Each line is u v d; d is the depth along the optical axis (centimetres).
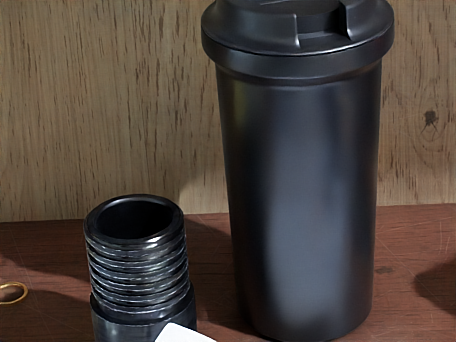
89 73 68.3
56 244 70.8
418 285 65.3
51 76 68.5
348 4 52.8
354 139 55.8
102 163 71.2
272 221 57.6
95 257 56.1
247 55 52.9
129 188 72.1
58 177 71.7
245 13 53.0
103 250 55.4
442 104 69.2
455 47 67.4
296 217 57.1
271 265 59.0
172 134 70.3
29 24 66.9
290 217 57.2
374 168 58.3
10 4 66.3
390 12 55.5
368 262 60.7
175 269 56.8
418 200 72.4
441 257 67.5
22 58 67.9
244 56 53.0
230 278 66.8
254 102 54.6
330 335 61.0
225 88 55.8
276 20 52.4
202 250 69.4
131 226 59.2
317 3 54.5
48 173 71.6
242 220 59.0
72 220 73.1
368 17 53.8
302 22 53.4
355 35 53.1
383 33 53.9
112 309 57.3
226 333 62.5
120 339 57.4
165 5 66.3
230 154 57.7
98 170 71.5
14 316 64.8
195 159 71.1
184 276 57.6
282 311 60.3
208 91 68.9
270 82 53.4
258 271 59.8
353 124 55.3
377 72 55.6
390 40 54.7
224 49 53.7
